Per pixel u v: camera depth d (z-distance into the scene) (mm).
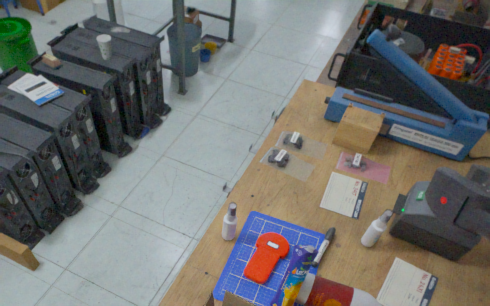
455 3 1854
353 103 1165
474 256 946
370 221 1003
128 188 2206
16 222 1816
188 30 2755
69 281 1855
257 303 859
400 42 1436
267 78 2857
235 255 931
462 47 1545
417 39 1454
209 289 880
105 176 2257
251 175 1090
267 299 865
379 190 1066
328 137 1189
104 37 2042
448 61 1397
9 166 1618
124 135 2466
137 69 2153
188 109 2630
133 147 2403
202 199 2170
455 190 609
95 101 2030
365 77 1477
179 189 2209
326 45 3139
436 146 1126
